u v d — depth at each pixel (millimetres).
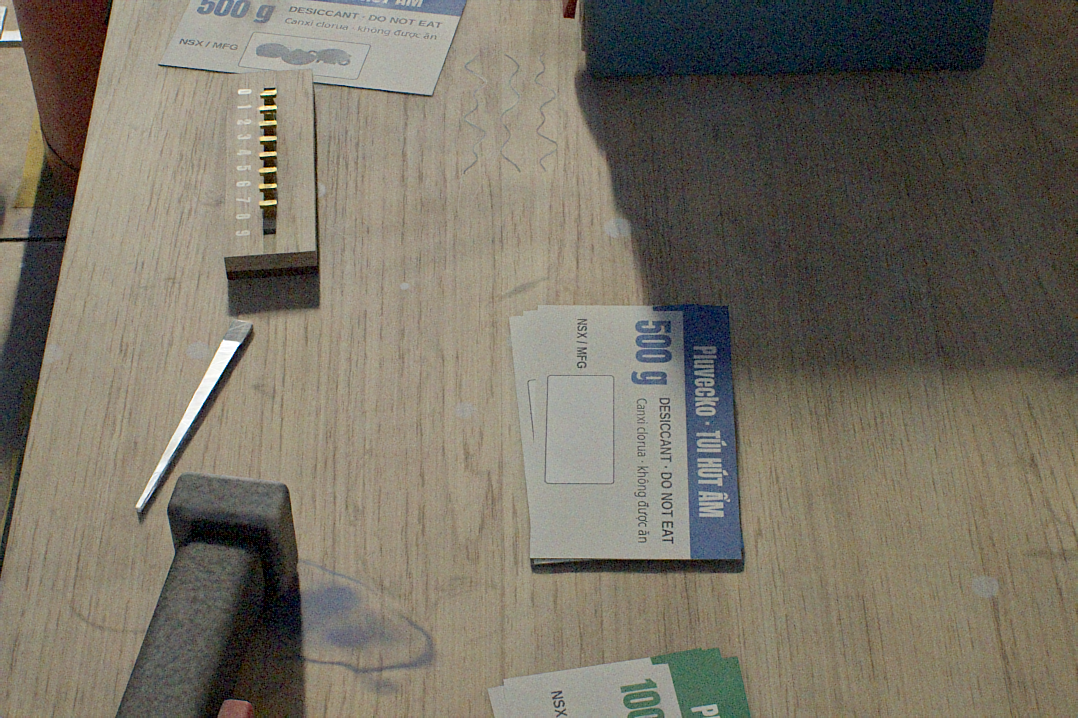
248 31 1210
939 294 1060
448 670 915
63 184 2314
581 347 1036
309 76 1158
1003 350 1034
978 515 966
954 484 979
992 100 1158
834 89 1167
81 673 918
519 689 904
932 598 936
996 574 944
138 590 947
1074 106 1154
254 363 1038
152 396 1025
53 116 2236
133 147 1146
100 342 1049
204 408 1019
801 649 919
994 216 1097
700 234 1093
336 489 984
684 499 972
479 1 1225
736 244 1087
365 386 1026
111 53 1200
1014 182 1114
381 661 919
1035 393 1015
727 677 907
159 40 1207
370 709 902
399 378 1029
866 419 1006
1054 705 897
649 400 1012
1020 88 1165
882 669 911
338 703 905
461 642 925
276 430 1009
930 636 922
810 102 1160
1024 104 1156
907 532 960
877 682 907
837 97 1163
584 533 959
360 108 1164
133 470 994
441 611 936
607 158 1133
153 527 971
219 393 1025
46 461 998
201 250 1092
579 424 1003
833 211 1102
